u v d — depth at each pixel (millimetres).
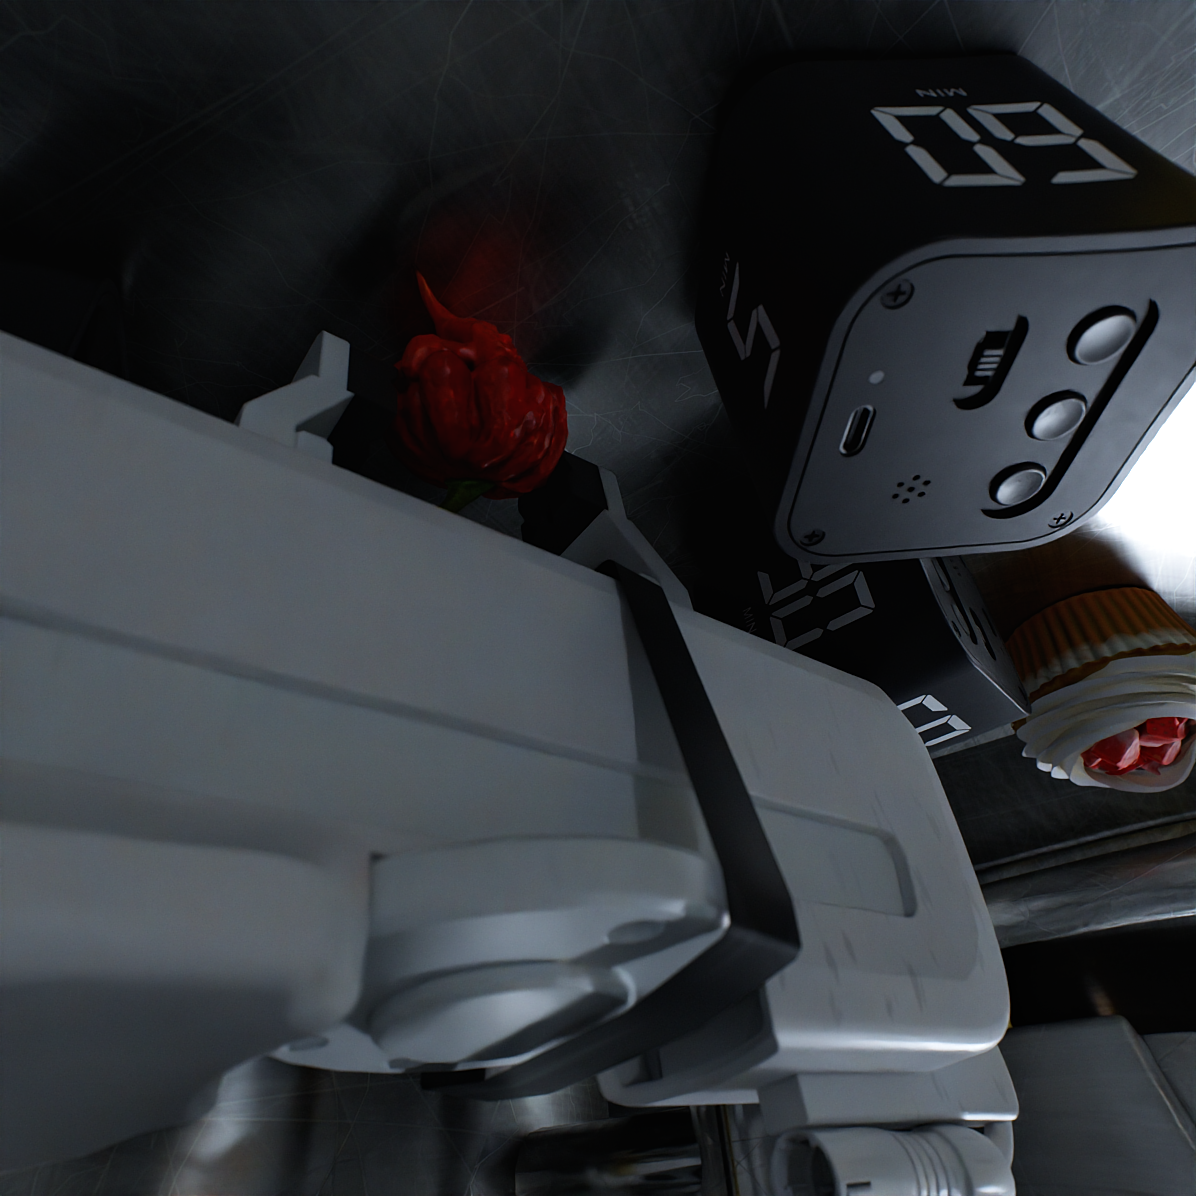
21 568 78
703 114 145
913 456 127
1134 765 271
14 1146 80
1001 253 102
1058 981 462
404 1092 168
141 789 72
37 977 54
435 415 154
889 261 100
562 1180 171
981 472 131
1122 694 254
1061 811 436
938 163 112
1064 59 143
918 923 132
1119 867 312
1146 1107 399
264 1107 155
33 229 152
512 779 102
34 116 138
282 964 61
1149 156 114
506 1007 92
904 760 163
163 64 133
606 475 181
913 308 106
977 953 137
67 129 140
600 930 85
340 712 93
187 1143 148
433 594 110
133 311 167
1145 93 150
